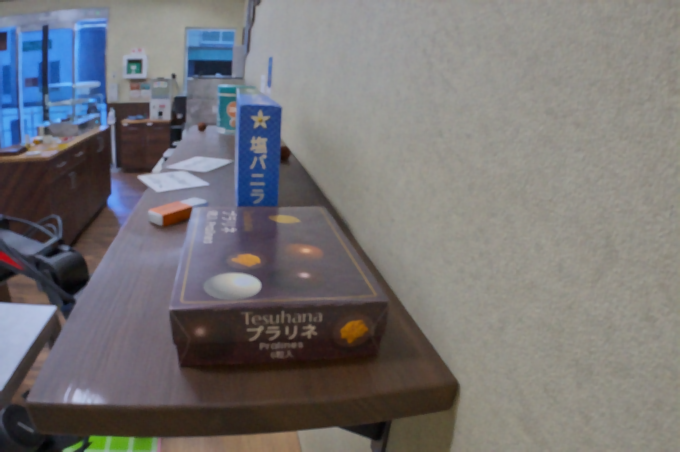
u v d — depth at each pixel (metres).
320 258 0.262
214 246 0.265
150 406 0.175
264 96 0.490
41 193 2.860
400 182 0.295
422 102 0.257
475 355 0.201
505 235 0.179
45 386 0.171
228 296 0.208
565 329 0.141
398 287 0.300
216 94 2.503
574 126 0.136
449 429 0.222
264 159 0.369
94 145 3.935
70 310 0.586
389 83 0.311
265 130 0.360
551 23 0.141
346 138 0.429
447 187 0.230
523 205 0.167
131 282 0.279
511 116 0.172
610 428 0.115
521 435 0.161
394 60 0.299
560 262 0.145
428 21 0.243
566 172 0.141
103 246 3.503
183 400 0.181
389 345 0.239
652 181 0.104
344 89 0.435
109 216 4.221
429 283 0.253
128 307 0.249
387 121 0.317
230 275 0.230
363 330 0.221
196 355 0.204
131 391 0.181
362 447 0.381
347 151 0.426
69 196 3.281
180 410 0.178
